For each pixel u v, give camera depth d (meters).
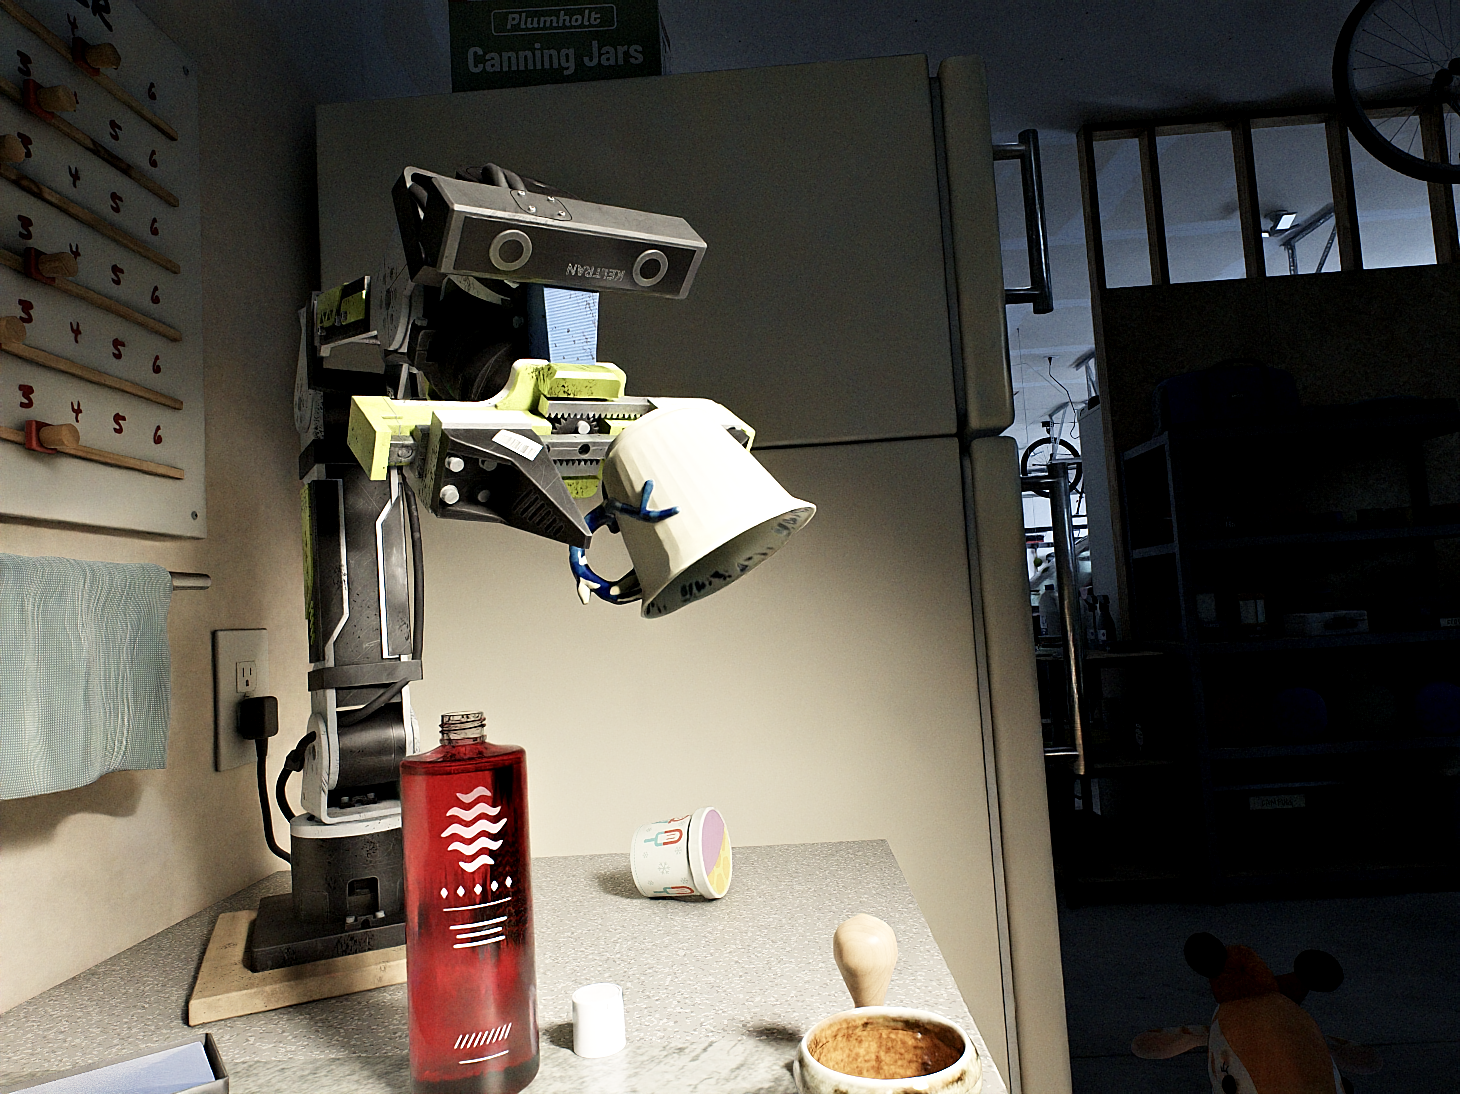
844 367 1.028
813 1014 0.541
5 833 0.645
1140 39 3.524
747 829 0.998
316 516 0.690
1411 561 3.927
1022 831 0.985
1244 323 4.028
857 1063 0.411
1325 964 1.078
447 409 0.397
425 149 1.067
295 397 0.733
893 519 1.014
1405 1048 2.286
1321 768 3.884
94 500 0.732
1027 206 1.072
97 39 0.770
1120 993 2.699
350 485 0.712
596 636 1.019
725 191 1.048
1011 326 7.140
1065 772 3.485
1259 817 3.471
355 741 0.680
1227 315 4.033
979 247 1.031
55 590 0.611
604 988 0.521
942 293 1.029
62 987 0.662
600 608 1.021
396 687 0.696
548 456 0.372
